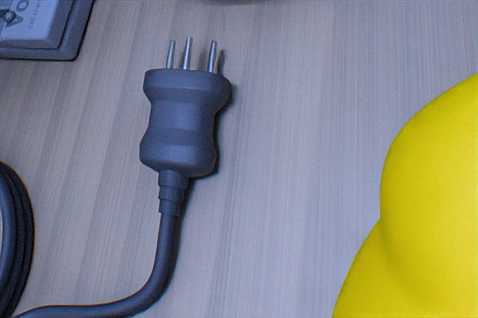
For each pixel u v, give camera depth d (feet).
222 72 0.779
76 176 0.828
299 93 0.702
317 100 0.685
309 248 0.609
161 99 0.730
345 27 0.712
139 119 0.816
